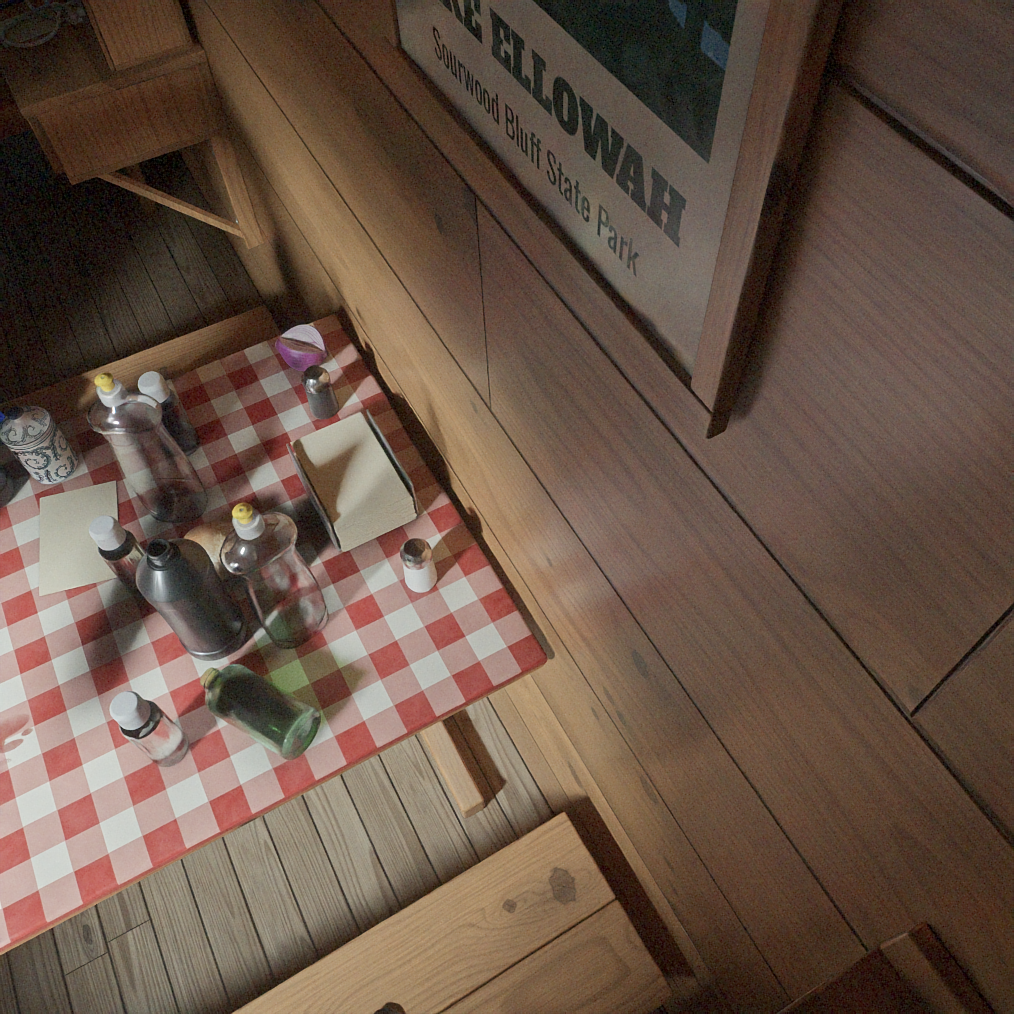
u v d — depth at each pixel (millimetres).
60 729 1147
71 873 1053
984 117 302
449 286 921
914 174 337
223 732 1139
